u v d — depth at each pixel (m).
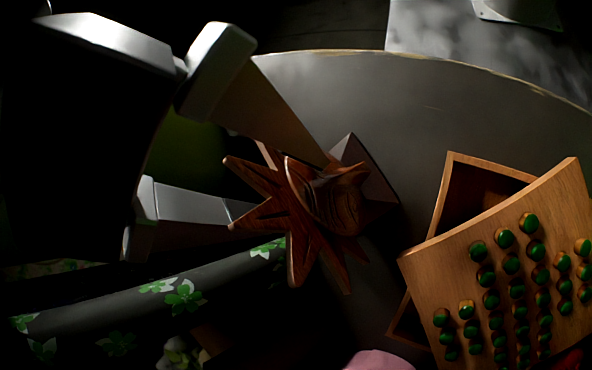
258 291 0.166
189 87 0.053
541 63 0.118
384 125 0.166
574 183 0.057
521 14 0.103
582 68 0.076
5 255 0.064
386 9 0.876
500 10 0.123
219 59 0.052
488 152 0.121
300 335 0.183
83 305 0.071
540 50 0.113
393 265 0.173
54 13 0.780
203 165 0.251
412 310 0.160
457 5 0.163
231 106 0.068
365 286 0.189
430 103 0.142
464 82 0.123
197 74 0.052
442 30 0.186
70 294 0.087
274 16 1.308
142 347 0.086
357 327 0.197
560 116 0.077
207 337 0.276
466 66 0.119
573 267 0.055
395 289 0.172
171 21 2.013
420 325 0.153
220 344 0.267
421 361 0.156
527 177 0.086
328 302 0.215
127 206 0.051
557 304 0.060
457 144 0.135
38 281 0.071
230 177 0.284
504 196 0.114
